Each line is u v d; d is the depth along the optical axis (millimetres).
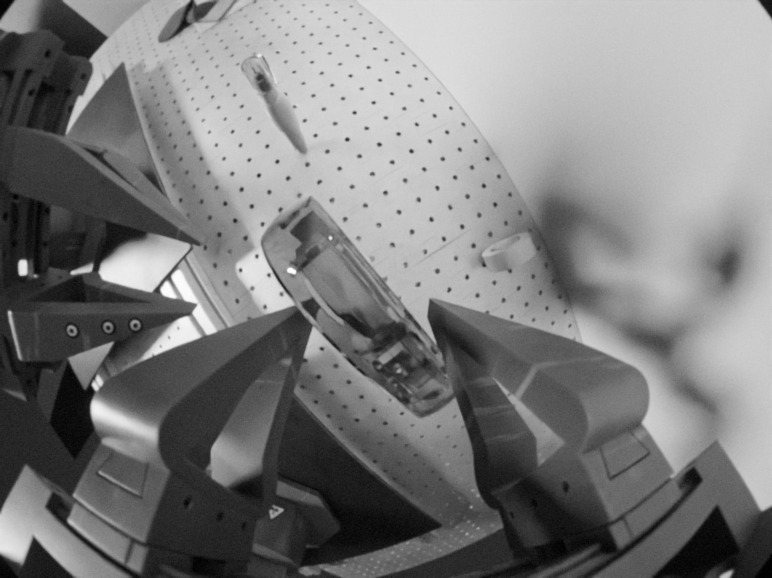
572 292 266
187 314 72
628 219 138
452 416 289
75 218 148
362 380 273
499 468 53
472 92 207
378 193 248
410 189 250
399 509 254
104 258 183
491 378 71
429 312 100
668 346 140
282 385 67
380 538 263
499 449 54
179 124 213
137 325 59
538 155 193
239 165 231
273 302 254
